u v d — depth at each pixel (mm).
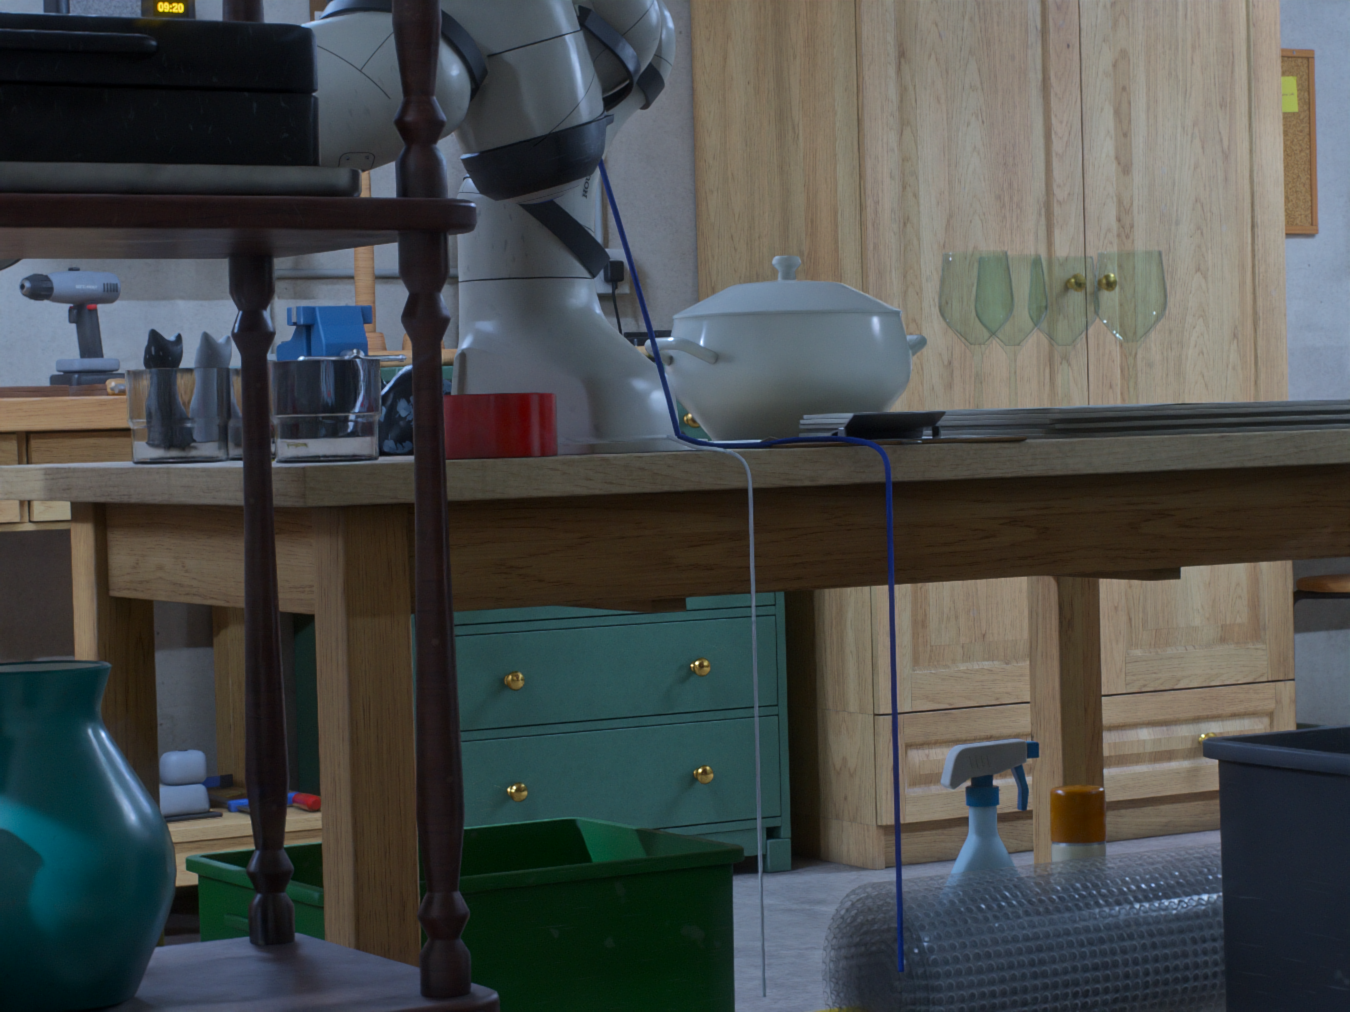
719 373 3090
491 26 2308
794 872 5945
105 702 2873
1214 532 2876
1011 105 6058
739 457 2526
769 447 2609
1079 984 2856
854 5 5901
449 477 2427
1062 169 6119
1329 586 6572
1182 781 6280
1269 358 6381
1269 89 6374
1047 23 6099
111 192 1570
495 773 5647
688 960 2790
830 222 5992
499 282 2643
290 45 1640
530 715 5681
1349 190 7258
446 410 2464
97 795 1639
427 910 1666
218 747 5838
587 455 2496
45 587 5723
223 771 5823
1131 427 2798
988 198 6034
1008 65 6054
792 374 3081
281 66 1637
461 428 2459
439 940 1667
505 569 2516
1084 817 3276
